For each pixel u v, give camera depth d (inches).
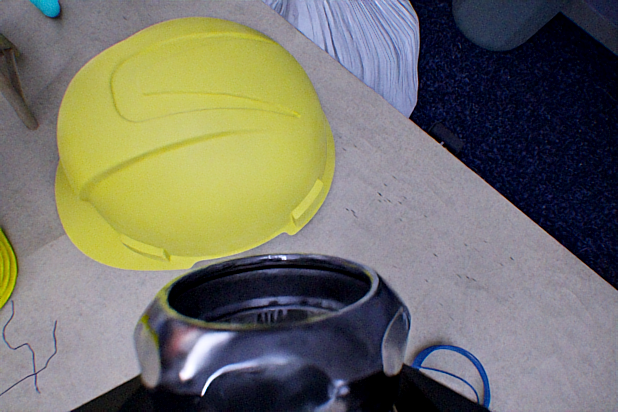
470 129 58.87
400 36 30.86
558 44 65.18
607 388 17.87
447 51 61.58
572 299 18.61
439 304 17.62
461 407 2.72
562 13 66.87
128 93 10.96
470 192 19.12
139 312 15.81
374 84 31.75
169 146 10.85
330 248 17.52
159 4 19.06
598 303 18.76
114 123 10.84
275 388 2.26
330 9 28.36
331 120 18.96
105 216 13.49
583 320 18.45
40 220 16.04
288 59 12.74
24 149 16.59
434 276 17.89
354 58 29.55
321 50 19.81
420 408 3.03
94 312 15.56
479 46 62.60
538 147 59.91
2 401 14.43
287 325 2.37
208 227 12.61
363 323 2.49
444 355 17.13
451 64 61.11
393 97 33.36
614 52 66.26
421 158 19.17
